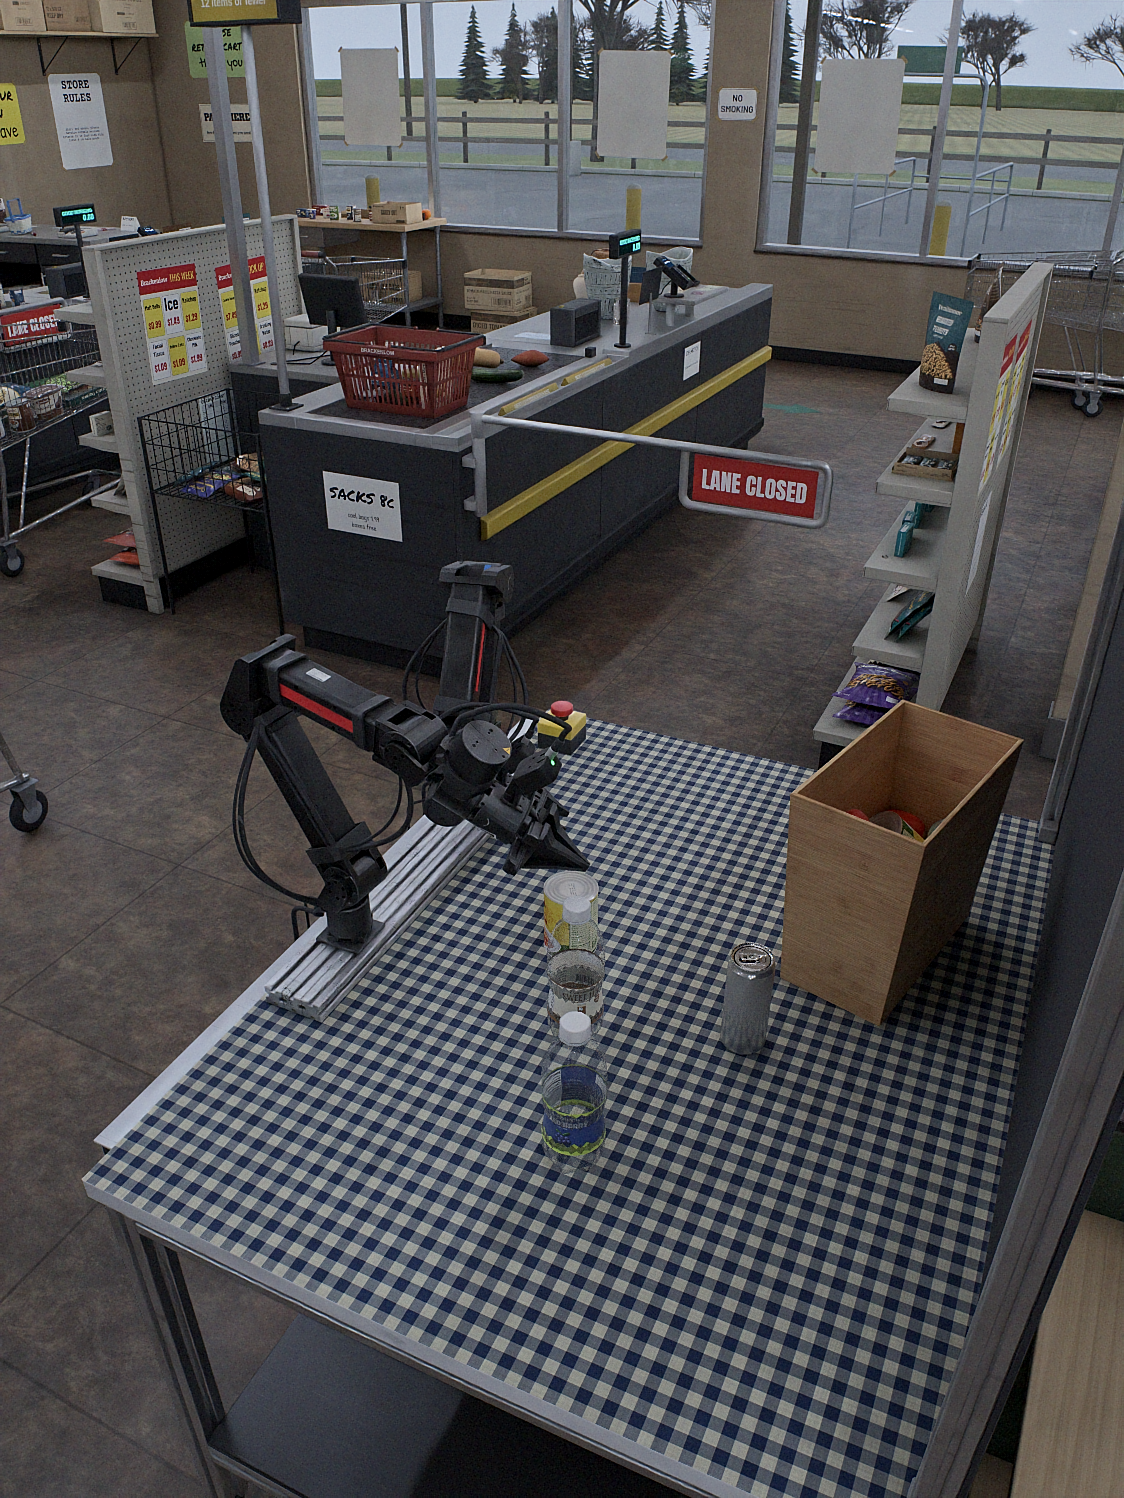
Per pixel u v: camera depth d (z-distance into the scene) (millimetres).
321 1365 1631
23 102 8706
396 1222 1225
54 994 2629
